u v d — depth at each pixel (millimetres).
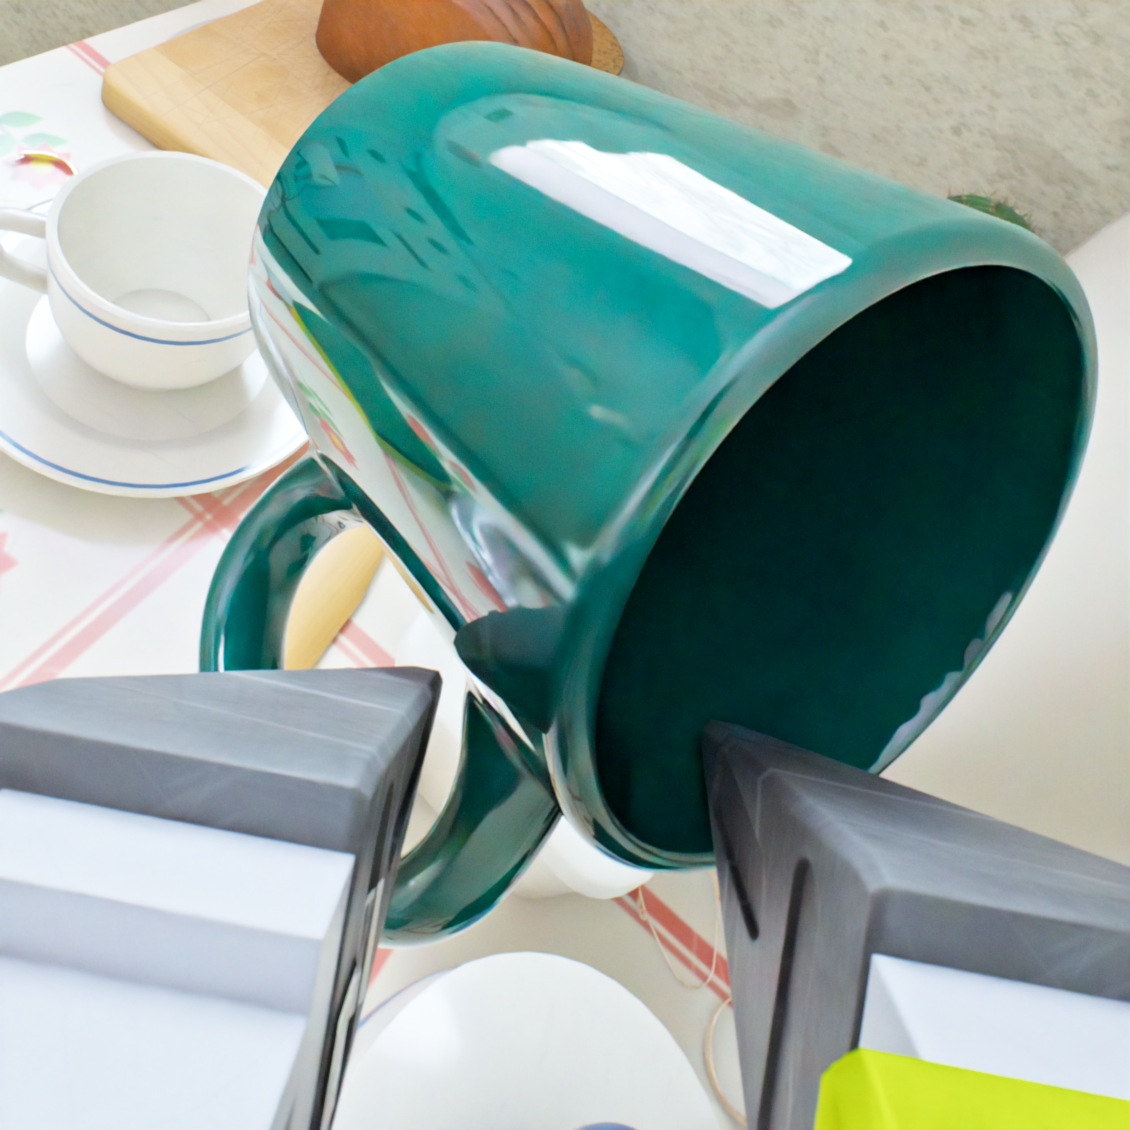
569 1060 202
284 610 161
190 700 74
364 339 119
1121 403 257
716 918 302
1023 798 241
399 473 110
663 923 296
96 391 334
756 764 93
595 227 102
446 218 116
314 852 60
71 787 62
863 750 125
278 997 53
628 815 102
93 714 65
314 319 131
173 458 320
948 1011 55
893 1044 55
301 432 343
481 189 116
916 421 141
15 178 386
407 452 108
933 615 133
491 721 112
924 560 137
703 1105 213
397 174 128
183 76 440
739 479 161
